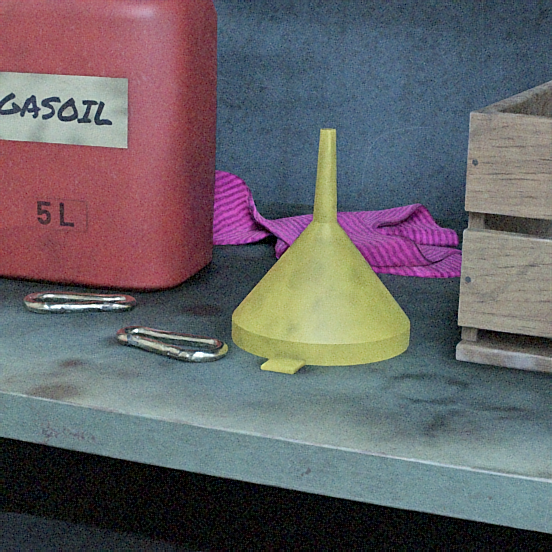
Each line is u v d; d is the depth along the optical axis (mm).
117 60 1004
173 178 1027
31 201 1045
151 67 1002
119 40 1000
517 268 875
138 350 905
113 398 812
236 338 924
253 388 838
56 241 1047
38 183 1041
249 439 766
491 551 1093
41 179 1040
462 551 1092
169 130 1016
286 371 868
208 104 1071
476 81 1347
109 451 801
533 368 884
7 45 1025
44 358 882
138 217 1028
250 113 1439
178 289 1060
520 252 872
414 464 734
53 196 1040
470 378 869
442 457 736
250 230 1247
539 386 857
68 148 1028
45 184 1040
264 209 1368
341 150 1412
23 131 1034
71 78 1014
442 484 730
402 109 1380
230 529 1121
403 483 738
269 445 762
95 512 1144
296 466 759
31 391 819
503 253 877
